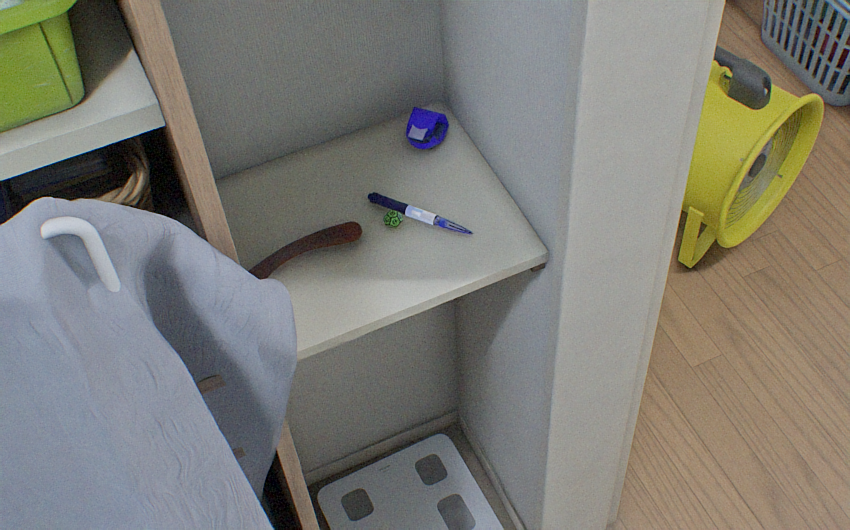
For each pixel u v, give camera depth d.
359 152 1.388
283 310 0.911
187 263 0.840
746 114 2.061
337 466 2.038
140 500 0.880
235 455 1.131
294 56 1.285
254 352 0.918
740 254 2.339
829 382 2.126
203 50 1.223
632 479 2.018
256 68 1.274
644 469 2.030
